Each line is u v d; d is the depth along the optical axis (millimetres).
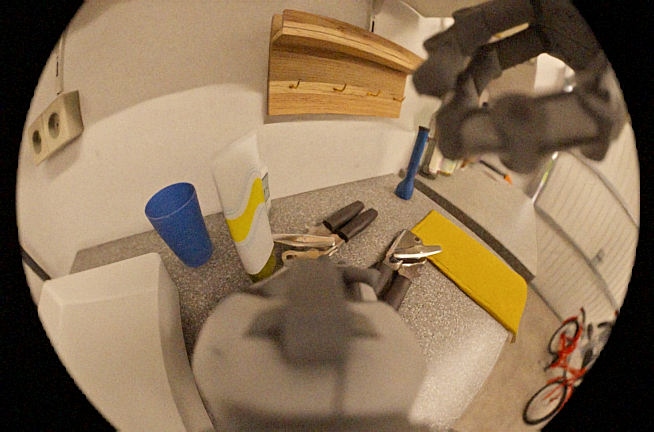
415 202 376
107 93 76
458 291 192
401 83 315
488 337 122
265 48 183
